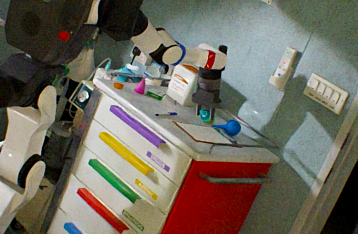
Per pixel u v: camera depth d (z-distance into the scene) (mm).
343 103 2934
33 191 2922
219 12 3386
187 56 2877
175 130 2891
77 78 3754
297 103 3087
